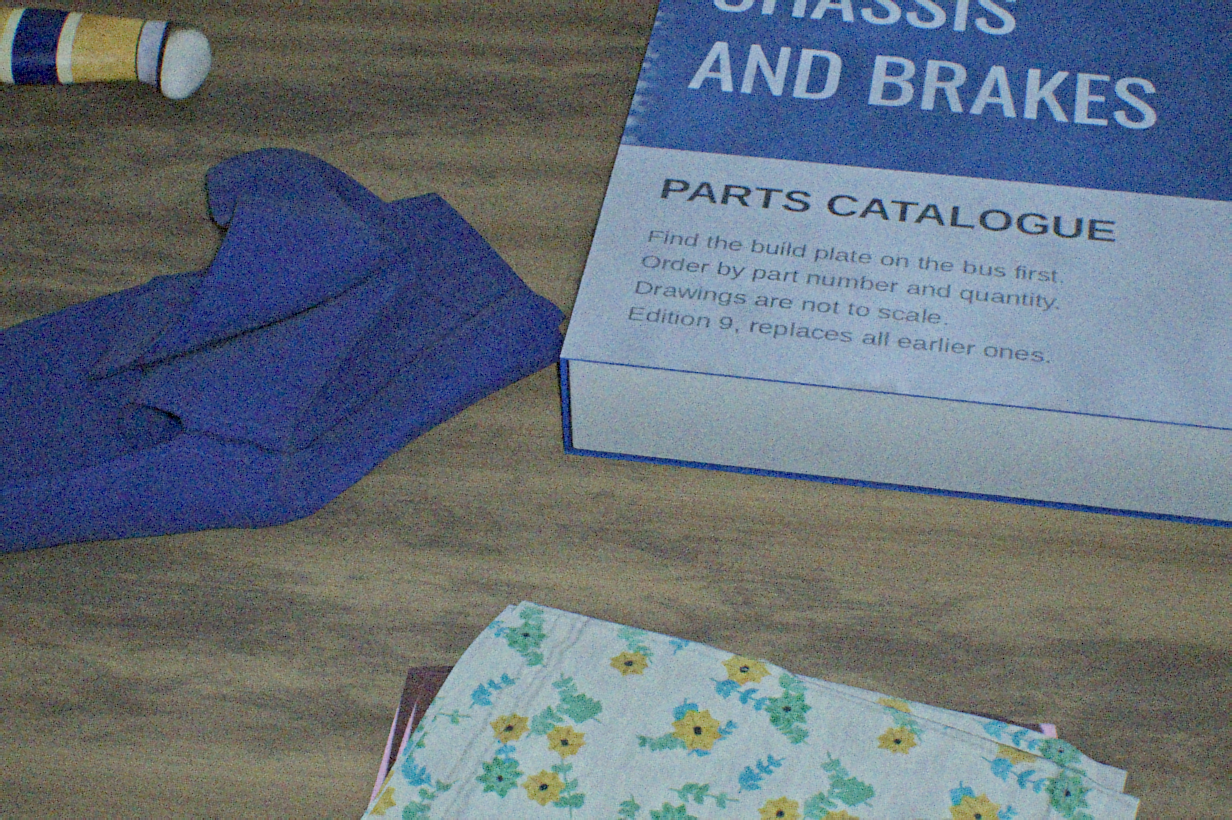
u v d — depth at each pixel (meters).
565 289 0.838
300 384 0.755
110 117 0.912
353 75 0.928
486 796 0.661
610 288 0.774
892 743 0.671
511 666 0.694
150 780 0.691
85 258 0.854
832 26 0.874
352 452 0.770
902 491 0.767
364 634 0.728
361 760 0.695
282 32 0.949
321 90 0.922
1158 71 0.851
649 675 0.691
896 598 0.735
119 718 0.707
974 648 0.720
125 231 0.864
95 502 0.732
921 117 0.835
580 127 0.903
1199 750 0.692
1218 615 0.728
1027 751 0.674
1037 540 0.751
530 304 0.800
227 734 0.702
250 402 0.748
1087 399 0.734
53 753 0.698
